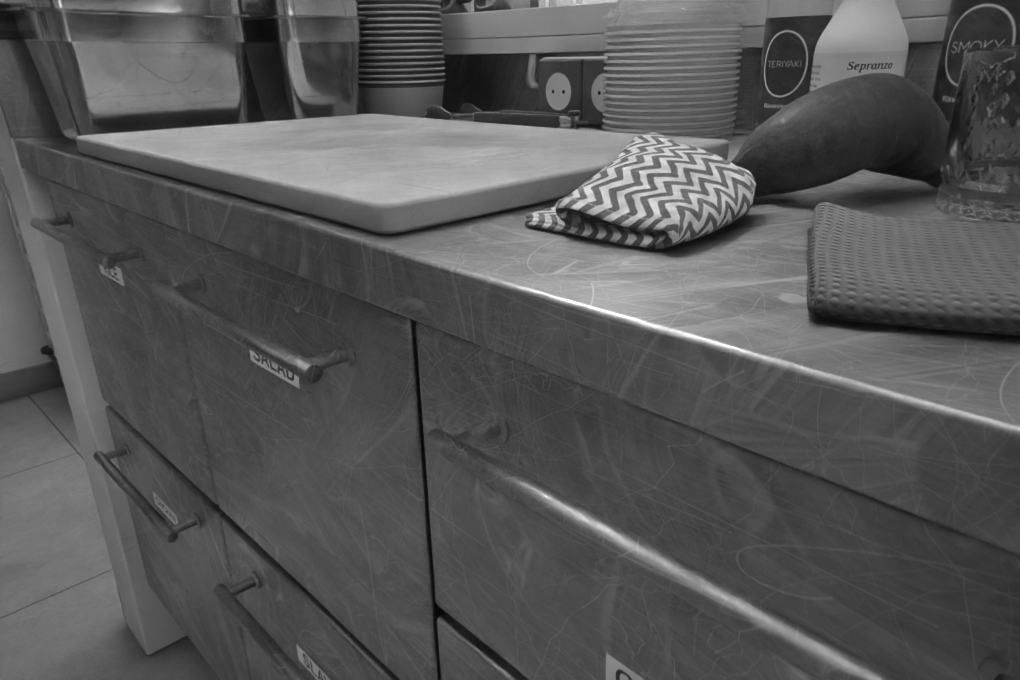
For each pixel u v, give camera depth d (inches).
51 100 37.44
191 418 34.11
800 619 12.42
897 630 11.20
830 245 14.00
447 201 18.97
